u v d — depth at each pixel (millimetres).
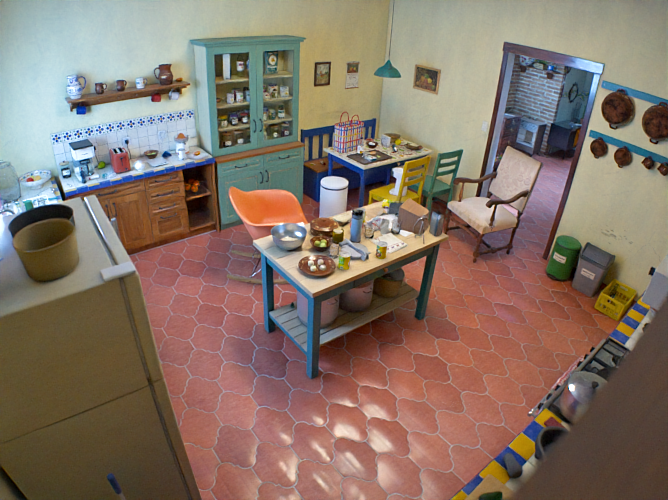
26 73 3321
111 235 1453
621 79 3495
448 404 2956
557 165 7681
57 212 1513
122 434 1498
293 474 2448
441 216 3249
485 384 3127
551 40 3924
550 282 4329
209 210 4770
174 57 4124
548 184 6777
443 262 4576
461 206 4688
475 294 4102
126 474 1599
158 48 3982
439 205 5797
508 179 4609
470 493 1493
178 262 4315
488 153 4949
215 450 2549
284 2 4563
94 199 1691
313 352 2978
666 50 3076
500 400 2989
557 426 1621
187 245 4605
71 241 1220
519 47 4214
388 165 5094
